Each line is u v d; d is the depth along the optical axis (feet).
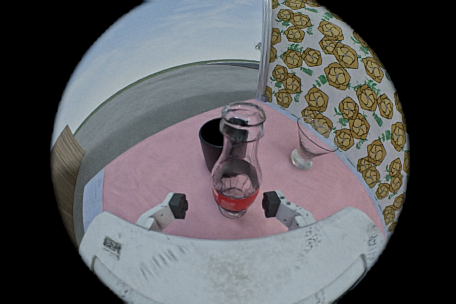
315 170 0.755
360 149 0.625
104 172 0.701
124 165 0.776
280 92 1.276
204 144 0.493
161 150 0.891
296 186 0.678
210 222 0.550
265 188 0.681
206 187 0.687
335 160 0.819
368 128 0.453
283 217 0.235
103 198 0.522
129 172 0.730
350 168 0.748
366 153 0.554
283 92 1.238
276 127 1.098
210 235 0.502
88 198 0.449
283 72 1.045
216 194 0.322
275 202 0.242
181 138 0.984
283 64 0.964
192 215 0.570
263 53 0.998
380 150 0.349
